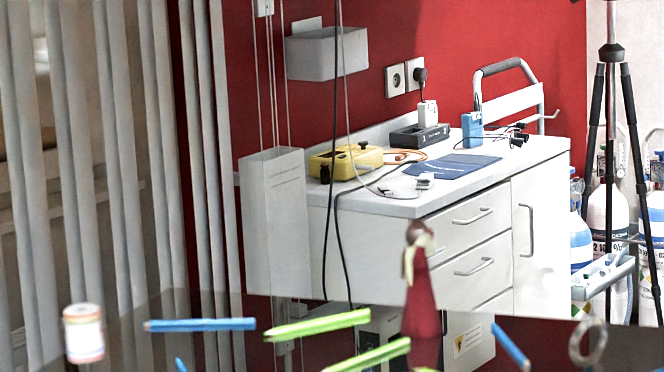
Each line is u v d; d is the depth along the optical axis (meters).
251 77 3.313
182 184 3.359
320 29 3.500
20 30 2.558
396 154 3.662
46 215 2.675
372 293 3.275
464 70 4.104
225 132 3.053
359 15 3.647
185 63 2.918
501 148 3.668
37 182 2.630
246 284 3.218
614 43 4.281
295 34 3.424
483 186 3.392
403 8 3.811
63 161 2.667
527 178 3.576
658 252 4.569
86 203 2.732
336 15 3.160
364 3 3.660
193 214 3.360
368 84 3.710
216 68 2.999
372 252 3.249
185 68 2.919
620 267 4.078
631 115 4.292
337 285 3.329
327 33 3.525
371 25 3.695
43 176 2.664
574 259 4.132
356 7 3.632
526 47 4.398
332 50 3.366
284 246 3.203
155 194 2.883
